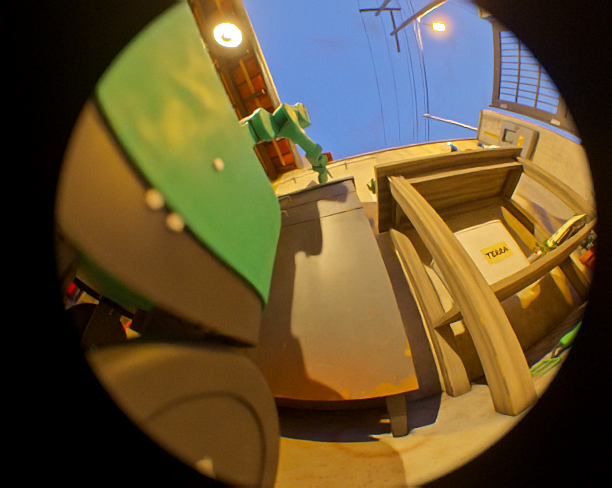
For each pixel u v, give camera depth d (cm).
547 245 25.1
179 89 6.0
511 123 87.3
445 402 22.4
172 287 5.4
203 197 8.2
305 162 218.9
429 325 41.8
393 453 10.2
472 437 6.9
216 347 7.5
